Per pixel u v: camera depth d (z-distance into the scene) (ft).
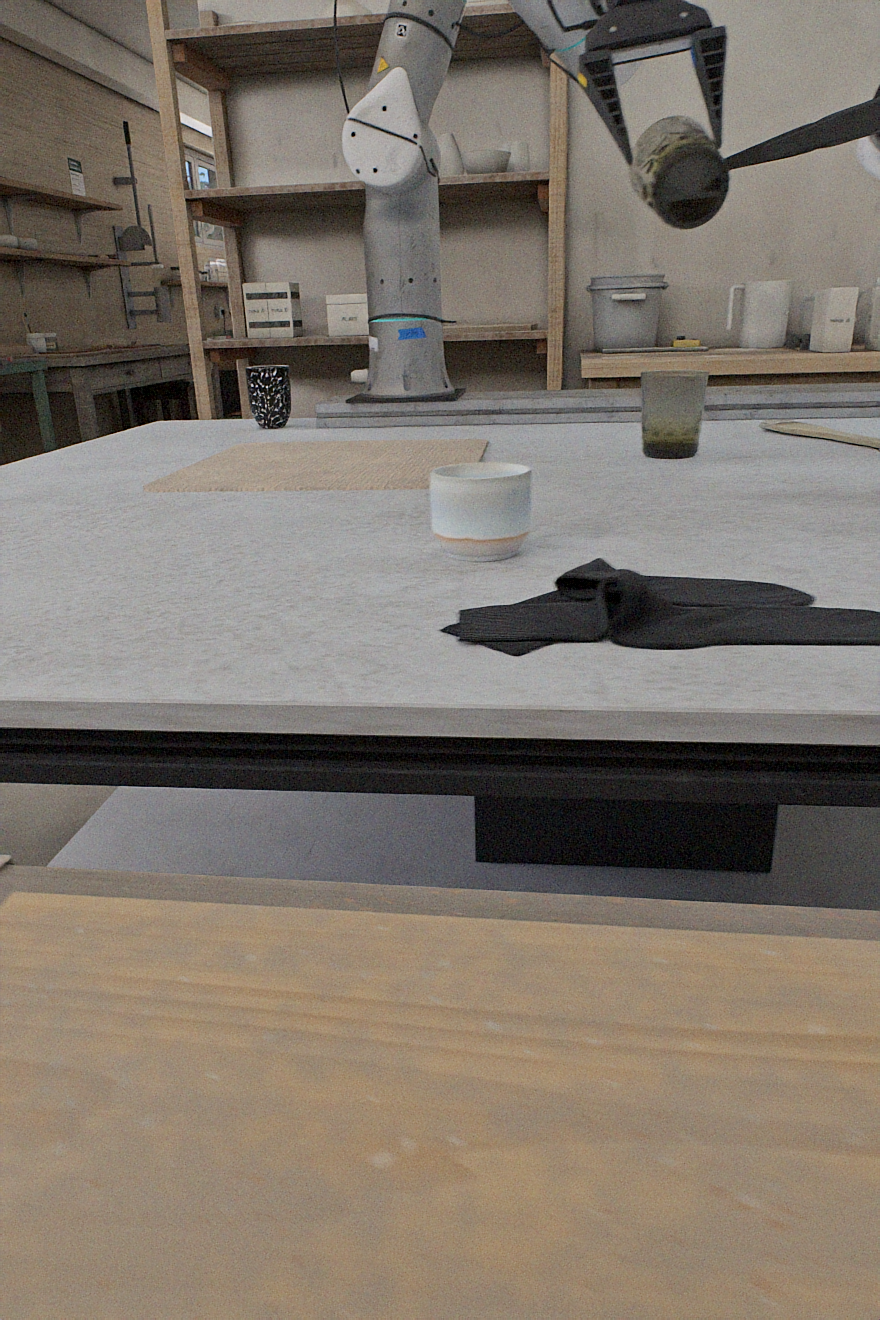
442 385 4.955
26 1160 0.671
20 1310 0.569
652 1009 0.794
